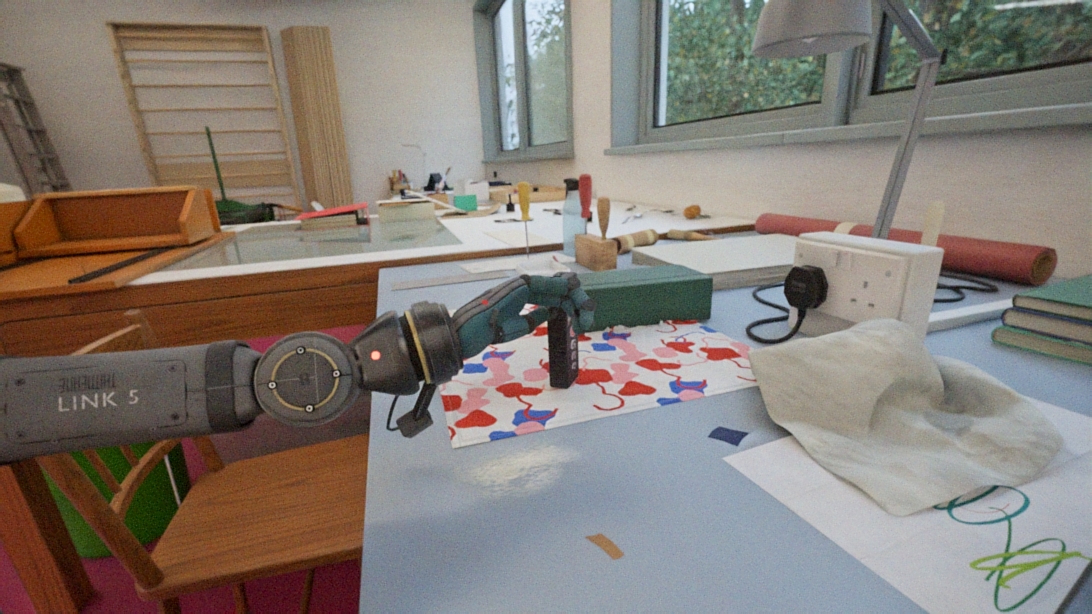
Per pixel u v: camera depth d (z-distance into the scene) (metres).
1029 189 0.893
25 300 1.029
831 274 0.591
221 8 4.516
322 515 0.932
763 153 1.506
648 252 1.080
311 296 1.196
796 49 0.631
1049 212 0.870
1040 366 0.532
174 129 4.672
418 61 5.126
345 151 4.964
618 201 2.506
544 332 0.711
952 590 0.271
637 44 2.303
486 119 5.413
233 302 1.147
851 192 1.238
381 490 0.380
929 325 0.639
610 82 2.340
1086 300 0.543
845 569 0.288
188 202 1.508
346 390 0.319
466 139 5.495
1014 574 0.279
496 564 0.304
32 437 0.274
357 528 0.893
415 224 1.938
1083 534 0.305
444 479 0.390
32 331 1.046
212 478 1.063
